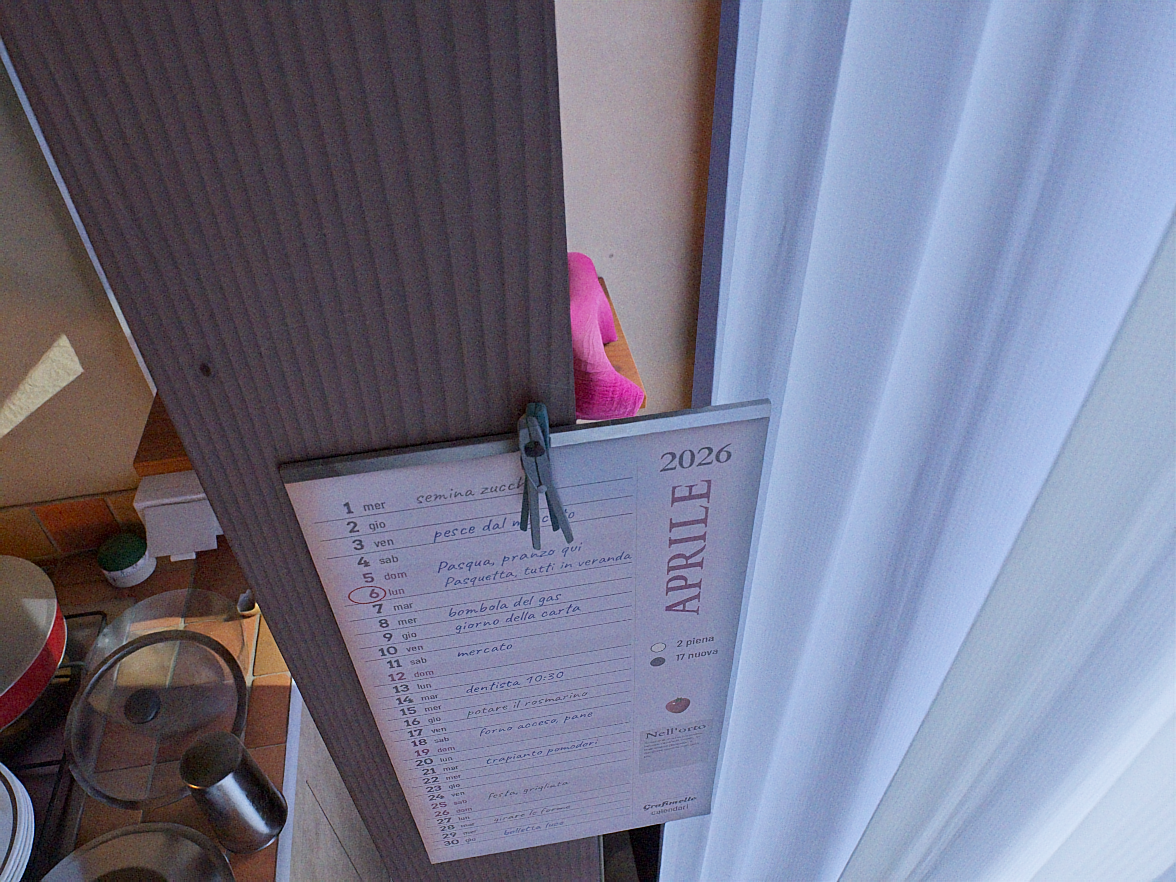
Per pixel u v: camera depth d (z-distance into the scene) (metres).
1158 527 0.222
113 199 0.313
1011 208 0.249
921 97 0.294
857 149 0.317
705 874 0.798
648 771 0.674
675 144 0.987
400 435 0.413
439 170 0.329
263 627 1.113
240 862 0.883
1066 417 0.270
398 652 0.515
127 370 1.053
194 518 1.120
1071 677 0.271
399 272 0.355
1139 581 0.237
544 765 0.638
